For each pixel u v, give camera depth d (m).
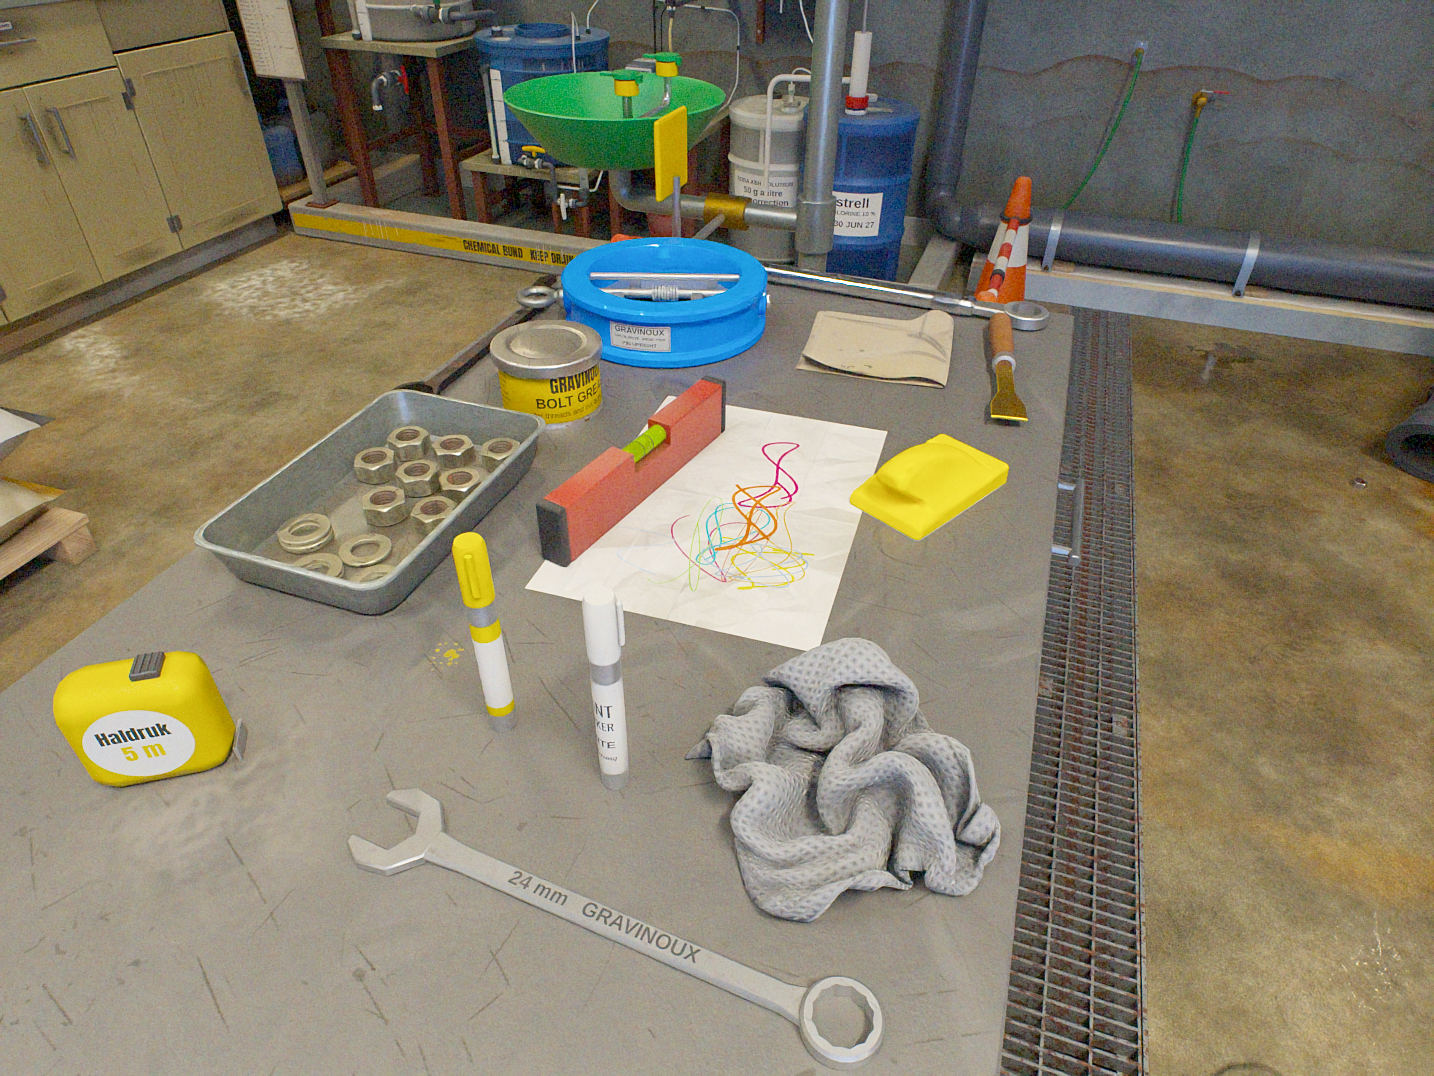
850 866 0.429
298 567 0.584
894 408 0.847
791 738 0.503
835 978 0.406
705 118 1.206
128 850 0.463
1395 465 2.293
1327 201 2.985
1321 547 2.013
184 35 2.917
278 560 0.648
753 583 0.640
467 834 0.474
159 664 0.465
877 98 2.957
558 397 0.788
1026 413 0.816
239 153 3.188
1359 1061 1.150
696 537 0.681
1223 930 1.288
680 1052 0.390
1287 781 1.499
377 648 0.583
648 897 0.448
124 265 2.872
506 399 0.806
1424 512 2.129
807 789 0.483
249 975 0.413
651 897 0.448
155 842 0.467
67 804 0.485
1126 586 1.909
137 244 2.898
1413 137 2.813
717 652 0.585
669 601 0.623
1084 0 2.891
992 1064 0.389
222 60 3.045
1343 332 2.850
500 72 3.062
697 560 0.659
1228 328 2.948
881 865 0.450
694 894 0.449
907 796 0.465
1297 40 2.771
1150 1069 1.138
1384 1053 1.158
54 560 1.897
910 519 0.686
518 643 0.589
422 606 0.616
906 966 0.422
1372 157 2.877
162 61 2.845
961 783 0.469
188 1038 0.391
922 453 0.687
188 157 3.003
